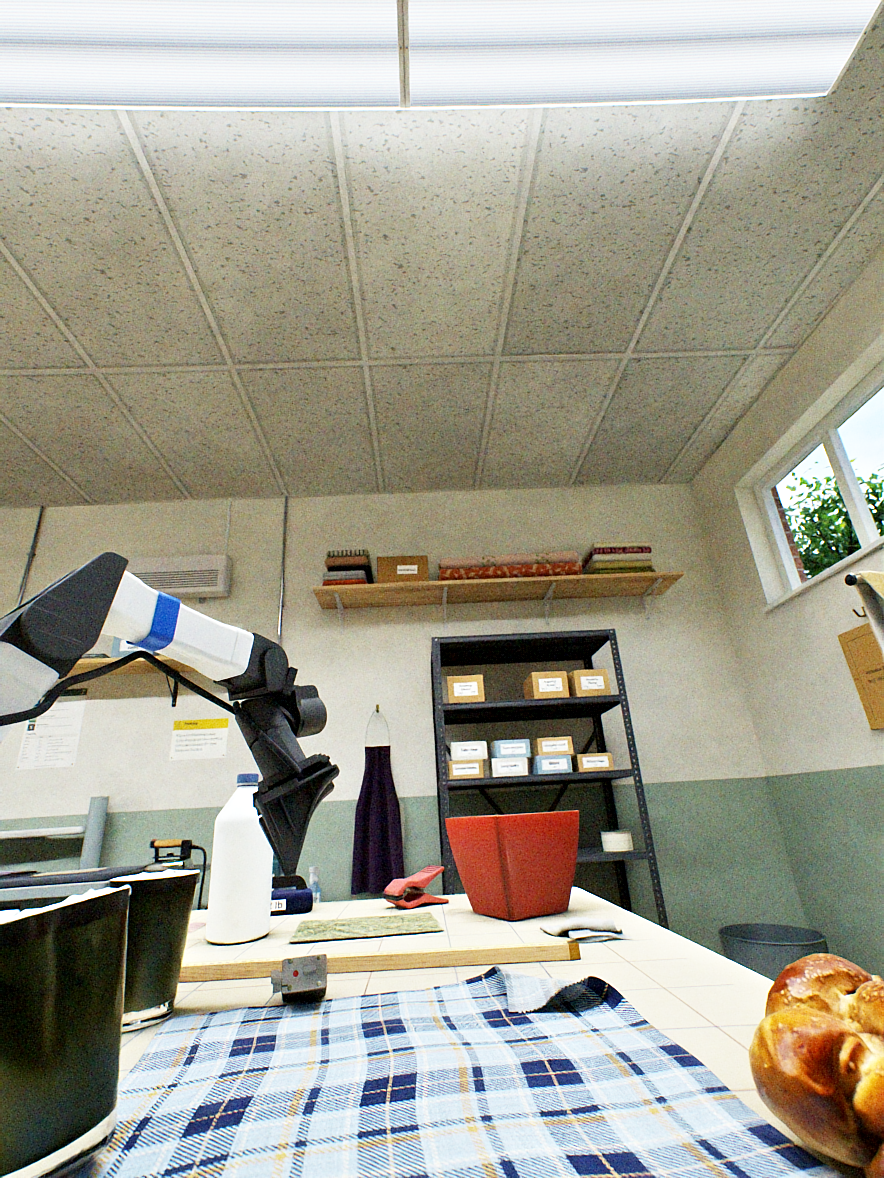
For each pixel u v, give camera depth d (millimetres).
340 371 2516
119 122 1601
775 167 1809
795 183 1860
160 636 596
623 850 2350
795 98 1642
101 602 530
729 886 2707
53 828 2640
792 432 2638
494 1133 317
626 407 2847
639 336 2416
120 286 2065
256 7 1340
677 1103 339
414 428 2918
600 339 2420
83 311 2157
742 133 1712
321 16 1358
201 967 662
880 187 1895
